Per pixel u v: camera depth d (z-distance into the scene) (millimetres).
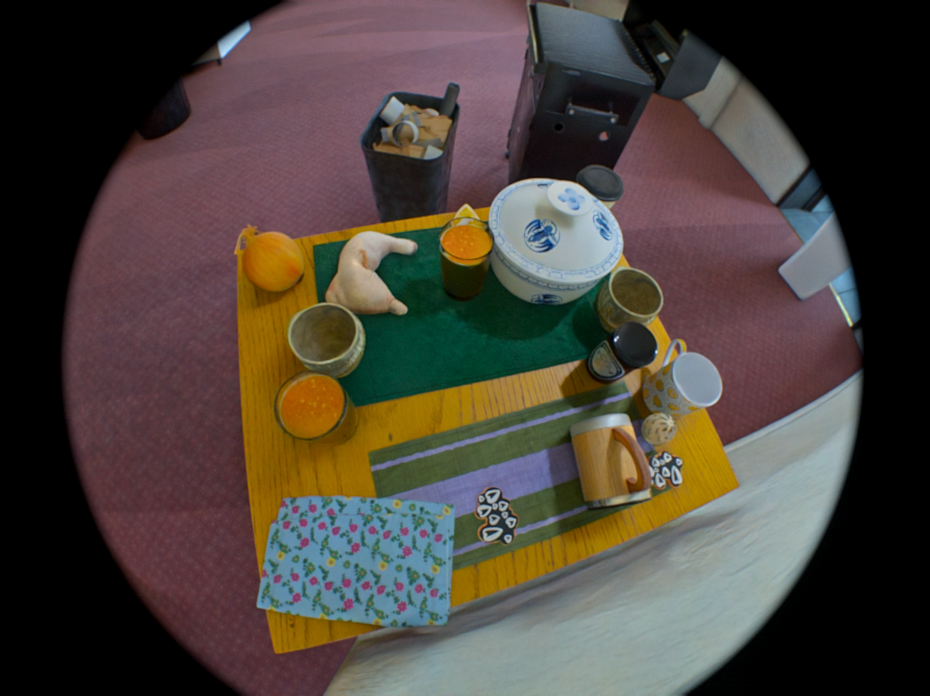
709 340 1498
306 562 406
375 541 423
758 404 1392
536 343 558
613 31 1089
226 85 2005
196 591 948
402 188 1200
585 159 1218
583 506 466
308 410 384
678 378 543
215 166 1668
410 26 2492
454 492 459
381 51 2267
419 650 378
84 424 1095
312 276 574
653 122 2199
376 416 491
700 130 2251
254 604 959
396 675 322
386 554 417
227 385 1223
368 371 514
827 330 1620
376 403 498
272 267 487
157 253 1424
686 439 518
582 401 527
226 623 924
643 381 552
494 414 508
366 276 519
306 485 446
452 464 473
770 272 1729
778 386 1440
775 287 1688
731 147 2175
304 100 1949
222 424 1166
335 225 1559
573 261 475
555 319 580
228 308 1347
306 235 1523
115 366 1201
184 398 1187
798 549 269
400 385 510
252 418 473
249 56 2189
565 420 512
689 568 359
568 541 447
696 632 229
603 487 409
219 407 1188
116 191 1569
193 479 1082
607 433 427
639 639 256
